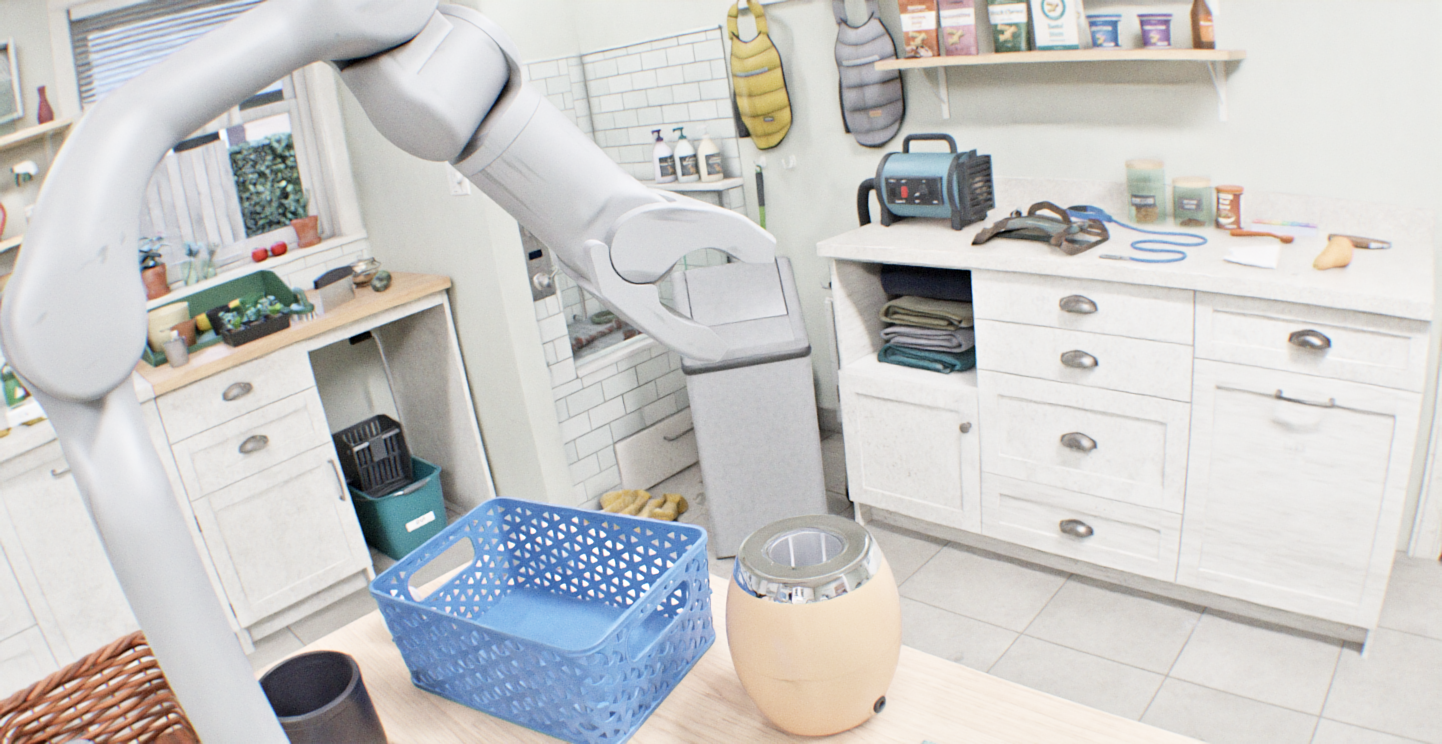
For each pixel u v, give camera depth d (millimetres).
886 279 2533
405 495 2919
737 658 690
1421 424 1905
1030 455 2244
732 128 3309
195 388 2275
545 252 2793
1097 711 658
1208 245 1942
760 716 734
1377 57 1696
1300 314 1612
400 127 458
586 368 2974
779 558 717
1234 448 1827
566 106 3741
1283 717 1627
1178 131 2181
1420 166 1710
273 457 2479
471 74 453
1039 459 2228
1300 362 1644
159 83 331
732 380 2526
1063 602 2229
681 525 834
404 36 416
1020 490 2292
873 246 2337
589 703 694
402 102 438
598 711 696
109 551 343
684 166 3419
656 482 3275
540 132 483
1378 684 1609
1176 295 1813
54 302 290
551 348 2870
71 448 332
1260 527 1829
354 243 3168
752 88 3060
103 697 710
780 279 2580
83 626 2074
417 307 2789
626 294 532
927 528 2674
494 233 2599
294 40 380
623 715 717
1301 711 1625
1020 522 2334
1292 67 1879
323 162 3075
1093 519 2166
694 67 3328
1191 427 1885
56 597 2009
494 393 2896
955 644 2158
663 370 3227
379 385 3340
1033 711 677
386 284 2744
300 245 3029
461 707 790
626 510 2951
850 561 664
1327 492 1680
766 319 2525
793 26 2958
